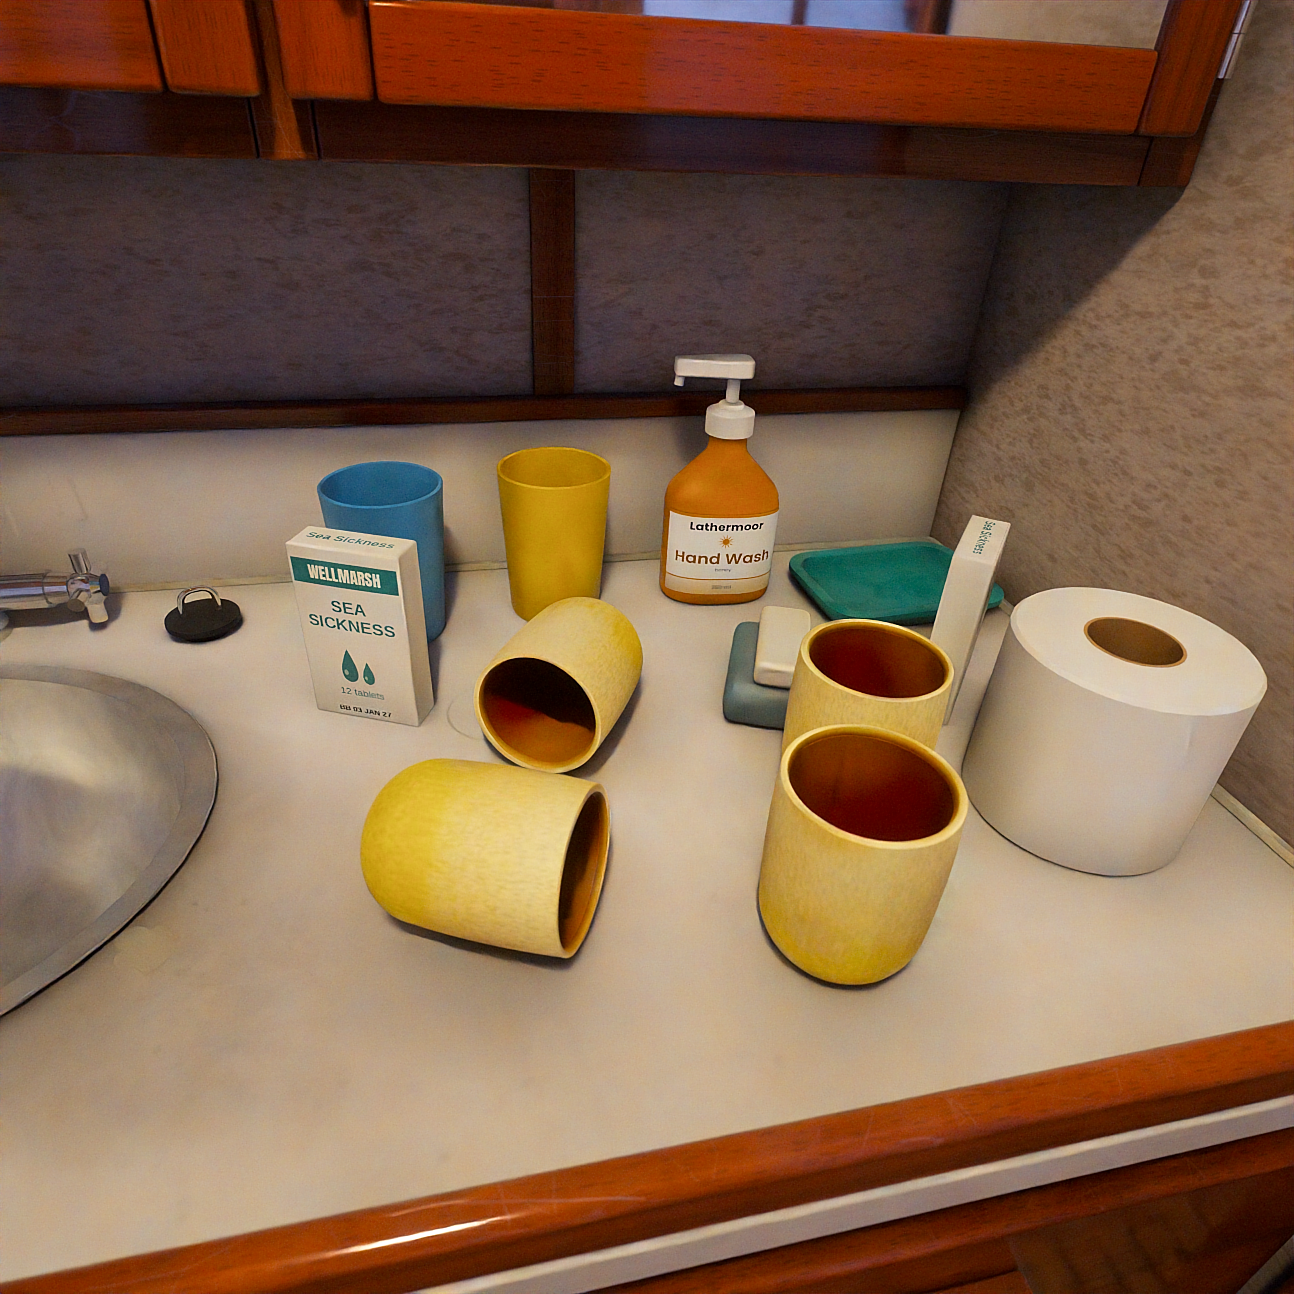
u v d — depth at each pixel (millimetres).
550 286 560
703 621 596
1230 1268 422
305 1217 273
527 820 326
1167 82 401
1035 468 590
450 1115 302
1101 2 382
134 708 490
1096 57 389
